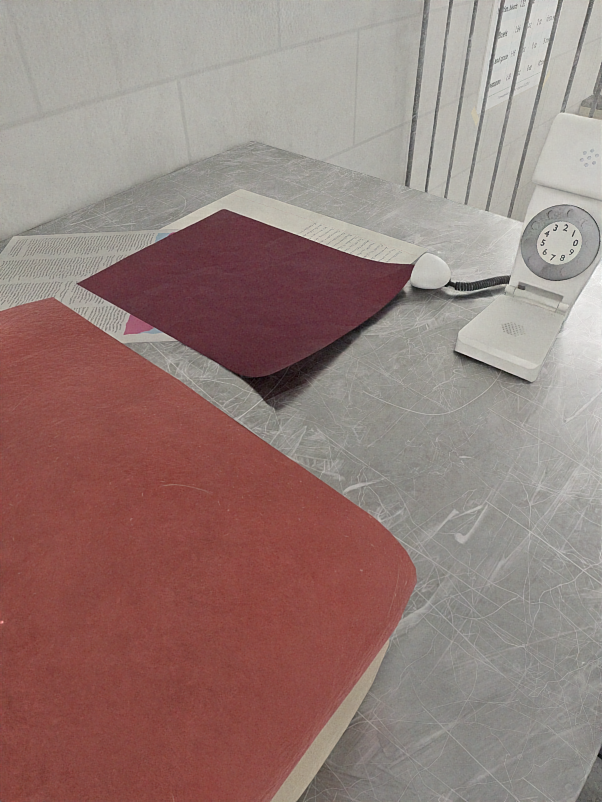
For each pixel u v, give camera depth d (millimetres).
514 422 409
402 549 216
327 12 874
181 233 635
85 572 195
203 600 187
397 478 374
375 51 1005
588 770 247
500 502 357
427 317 507
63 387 275
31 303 346
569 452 386
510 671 281
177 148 781
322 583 195
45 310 340
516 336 453
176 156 786
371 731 262
